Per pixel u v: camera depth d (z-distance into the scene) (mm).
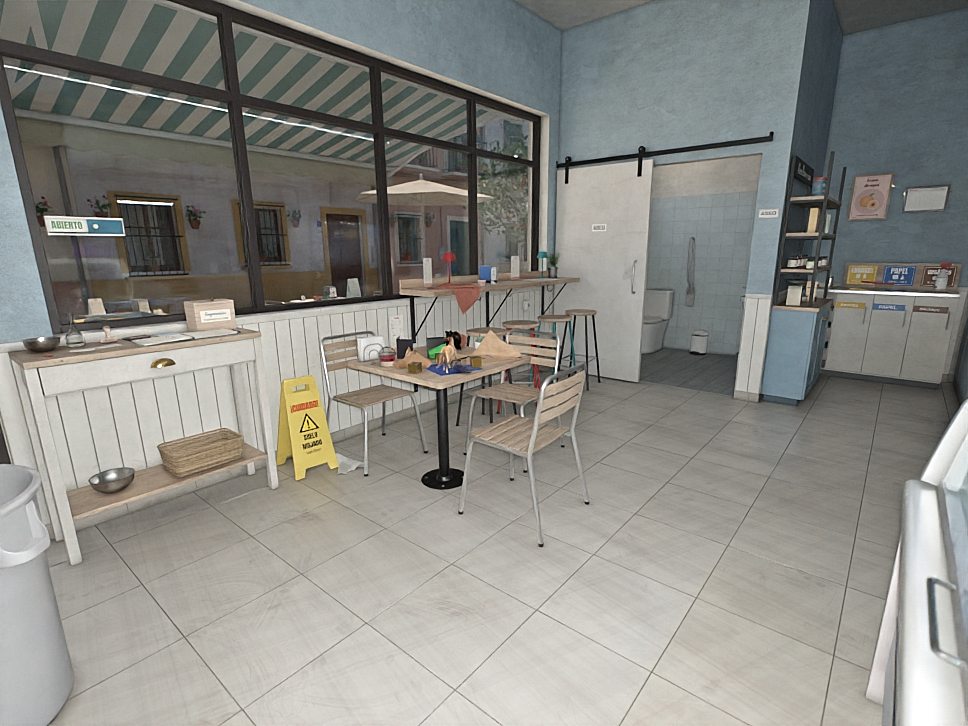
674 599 1935
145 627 1806
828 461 3174
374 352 2768
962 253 4774
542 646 1709
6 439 2186
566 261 5279
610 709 1474
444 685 1559
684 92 4289
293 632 1778
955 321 4894
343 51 3250
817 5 3861
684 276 6468
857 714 1454
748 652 1679
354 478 2976
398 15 3415
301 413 2996
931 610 818
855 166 5158
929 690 711
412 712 1469
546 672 1604
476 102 4323
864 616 1839
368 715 1460
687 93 4276
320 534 2391
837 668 1613
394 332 2892
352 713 1466
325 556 2219
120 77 2388
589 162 4915
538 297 5252
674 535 2366
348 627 1800
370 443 3512
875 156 5042
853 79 5037
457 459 3237
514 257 4661
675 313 6635
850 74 5044
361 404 2980
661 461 3190
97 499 2287
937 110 4696
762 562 2159
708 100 4184
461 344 3053
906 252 5032
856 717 1444
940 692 708
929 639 764
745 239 5934
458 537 2359
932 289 4940
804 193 4647
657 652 1682
